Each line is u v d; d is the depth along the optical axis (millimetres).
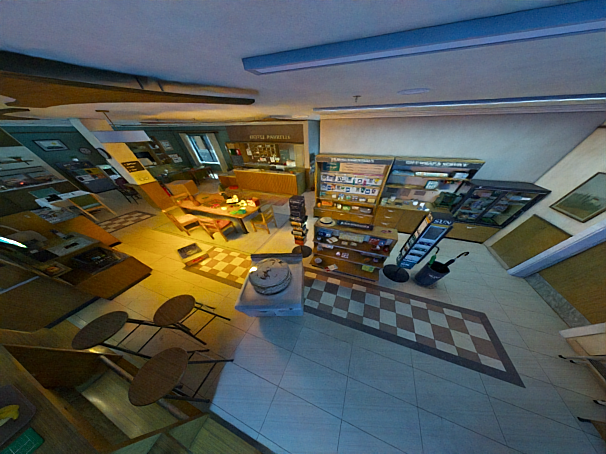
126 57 547
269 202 5283
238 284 2510
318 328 1946
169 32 410
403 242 3381
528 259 2407
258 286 1547
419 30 407
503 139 2397
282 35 429
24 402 805
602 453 1186
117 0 307
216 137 7504
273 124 6224
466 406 1392
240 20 368
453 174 2790
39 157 5090
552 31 375
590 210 1899
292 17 360
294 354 1725
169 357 1172
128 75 726
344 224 2250
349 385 1513
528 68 699
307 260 2951
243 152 7316
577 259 2013
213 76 753
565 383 1509
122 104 1528
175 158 8384
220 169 8916
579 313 1874
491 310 2114
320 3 320
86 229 2958
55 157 5345
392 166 2935
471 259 2929
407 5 328
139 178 4028
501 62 629
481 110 2236
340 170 3542
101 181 6202
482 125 2365
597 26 358
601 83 967
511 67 684
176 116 2960
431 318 2034
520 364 1633
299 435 1269
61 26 381
